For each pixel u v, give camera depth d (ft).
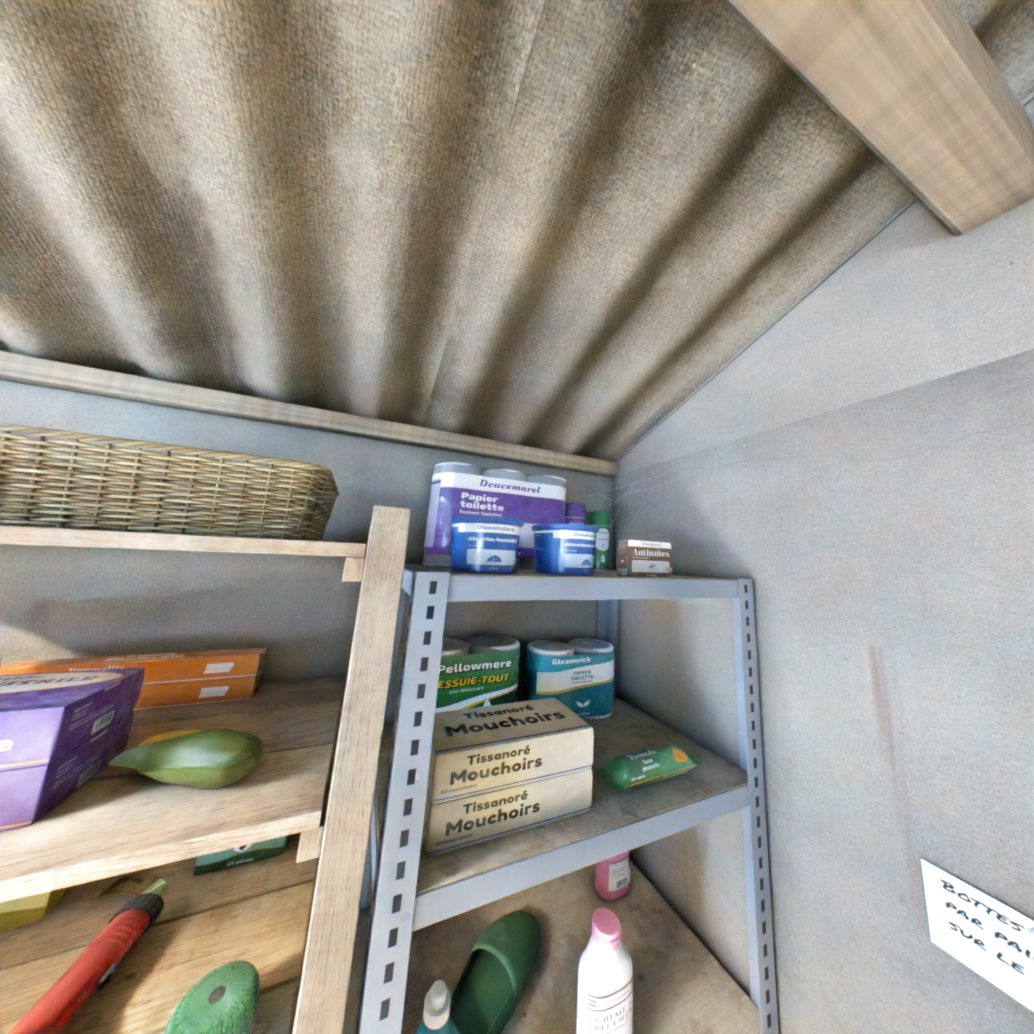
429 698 1.241
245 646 2.089
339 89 1.246
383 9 1.065
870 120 1.115
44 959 1.337
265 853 1.807
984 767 1.244
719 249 1.817
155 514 1.161
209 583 2.064
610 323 2.120
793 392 2.010
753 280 2.042
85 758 1.127
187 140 1.299
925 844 1.341
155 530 1.167
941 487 1.433
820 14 0.907
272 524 1.301
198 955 1.371
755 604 2.038
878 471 1.620
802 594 1.829
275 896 1.615
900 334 1.617
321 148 1.378
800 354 2.005
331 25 1.131
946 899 1.270
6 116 1.177
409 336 2.073
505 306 1.911
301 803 1.102
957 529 1.378
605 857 1.429
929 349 1.522
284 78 1.188
